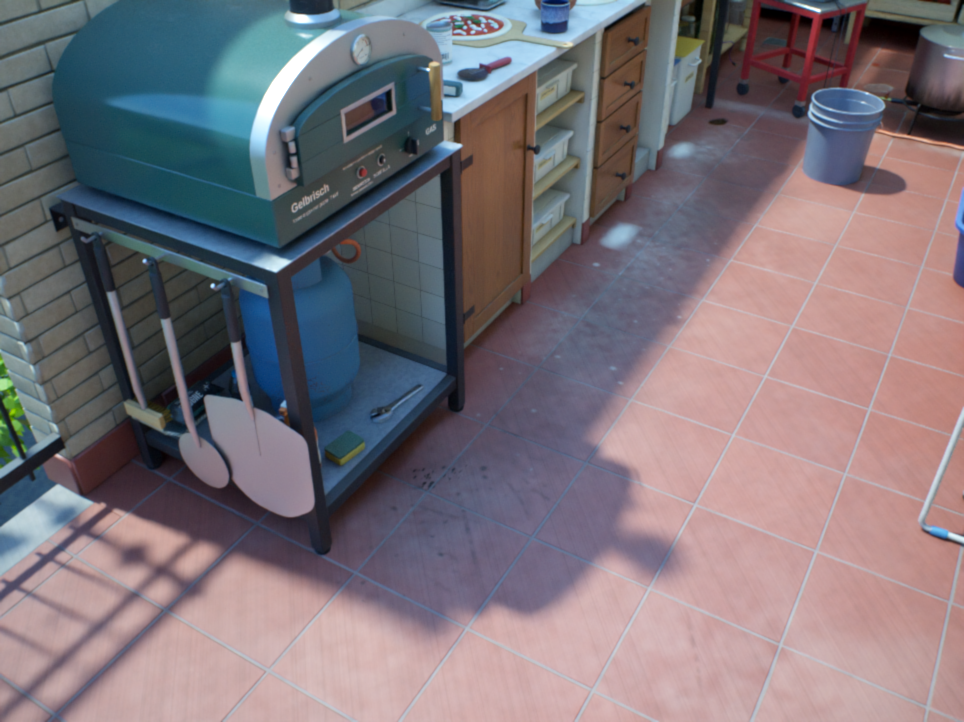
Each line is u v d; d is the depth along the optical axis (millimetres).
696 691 1978
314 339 2302
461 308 2540
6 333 2183
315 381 2379
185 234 1892
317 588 2213
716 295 3269
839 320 3137
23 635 2100
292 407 2003
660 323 3127
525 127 2770
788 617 2134
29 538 2344
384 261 2765
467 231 2638
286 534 2355
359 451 2396
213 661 2045
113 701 1962
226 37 1806
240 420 2103
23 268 2089
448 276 2460
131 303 2420
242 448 2162
